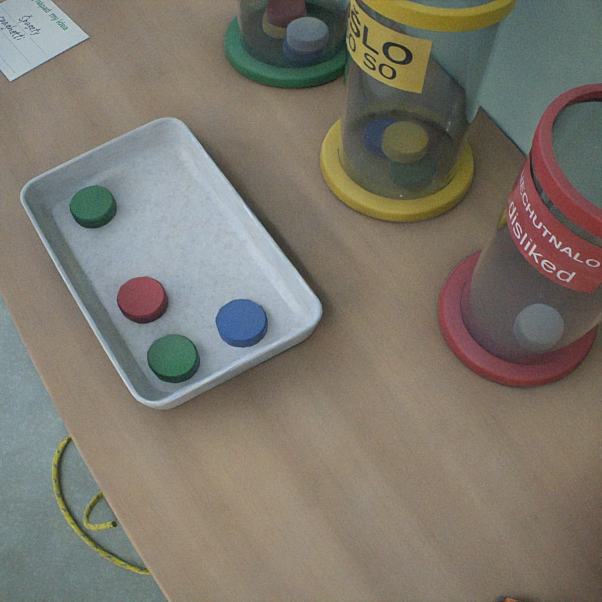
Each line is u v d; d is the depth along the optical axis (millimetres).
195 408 456
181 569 416
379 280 491
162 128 515
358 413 456
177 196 512
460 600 408
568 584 409
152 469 441
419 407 457
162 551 420
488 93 534
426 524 427
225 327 461
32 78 564
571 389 461
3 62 571
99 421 452
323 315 481
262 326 461
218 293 483
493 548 420
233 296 482
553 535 423
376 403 458
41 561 1154
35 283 490
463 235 505
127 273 489
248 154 531
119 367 436
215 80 559
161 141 525
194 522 428
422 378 464
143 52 572
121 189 515
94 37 581
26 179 524
